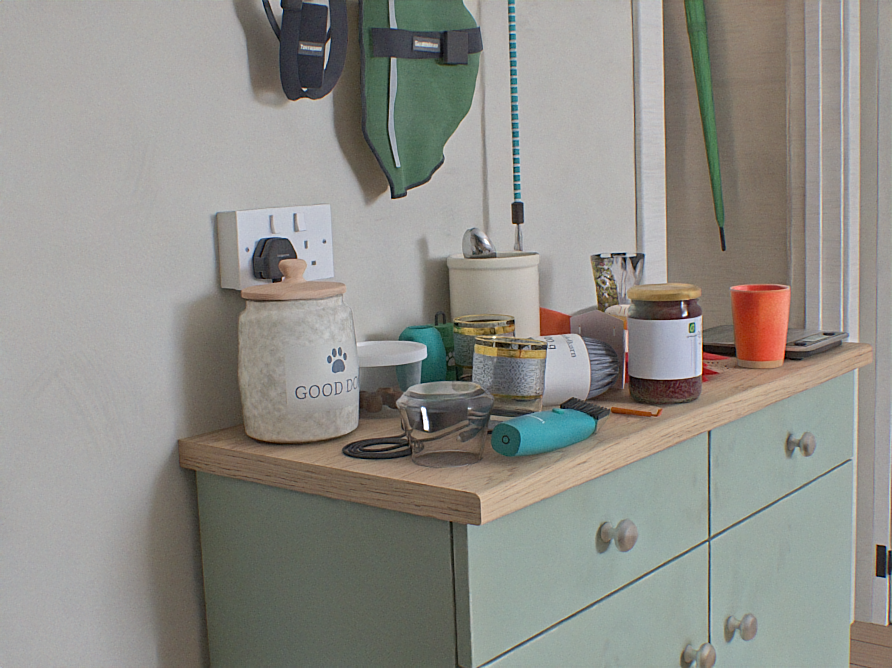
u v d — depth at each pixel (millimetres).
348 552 1206
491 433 1306
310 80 1398
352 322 1324
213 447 1305
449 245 1688
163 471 1332
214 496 1326
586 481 1257
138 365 1298
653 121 2062
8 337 1177
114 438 1280
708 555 1488
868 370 2863
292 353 1272
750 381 1549
